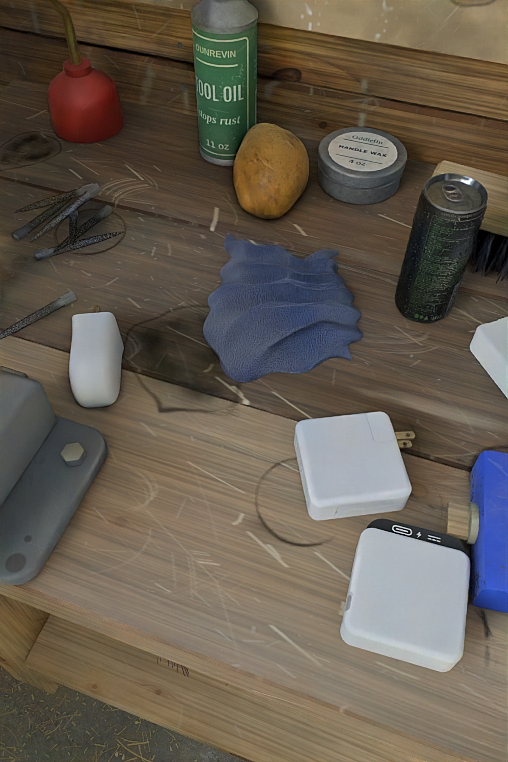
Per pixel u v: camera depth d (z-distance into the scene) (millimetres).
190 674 1043
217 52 649
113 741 1178
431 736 390
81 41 801
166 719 1002
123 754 1165
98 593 442
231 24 630
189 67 778
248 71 674
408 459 509
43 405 480
